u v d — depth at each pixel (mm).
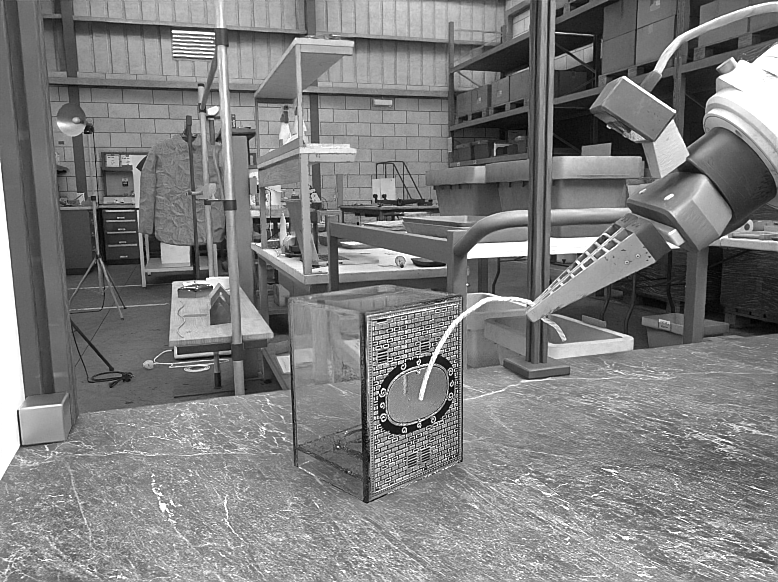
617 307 5462
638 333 4451
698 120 7679
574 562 380
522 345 1286
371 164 11322
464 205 1578
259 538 412
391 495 468
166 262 7501
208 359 3922
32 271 599
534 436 577
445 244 1021
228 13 10437
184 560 389
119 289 7034
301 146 1879
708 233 377
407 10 11357
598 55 9057
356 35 10956
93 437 592
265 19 10626
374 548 398
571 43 9479
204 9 10331
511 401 675
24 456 551
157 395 3221
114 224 9505
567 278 444
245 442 574
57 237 598
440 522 429
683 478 488
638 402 666
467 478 494
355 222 11379
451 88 11379
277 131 10744
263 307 3341
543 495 465
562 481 487
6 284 564
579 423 608
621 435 577
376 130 11265
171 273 8459
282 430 602
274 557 390
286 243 2575
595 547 396
